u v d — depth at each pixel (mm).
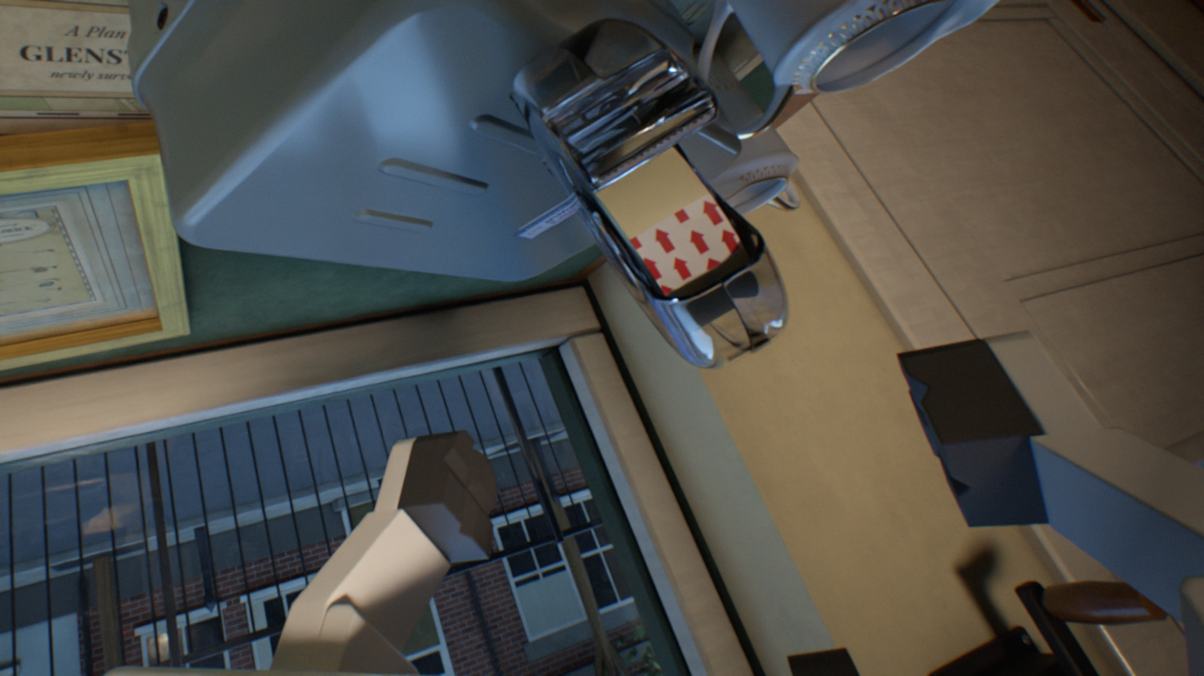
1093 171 1096
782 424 669
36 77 297
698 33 409
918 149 1001
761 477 633
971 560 645
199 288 538
